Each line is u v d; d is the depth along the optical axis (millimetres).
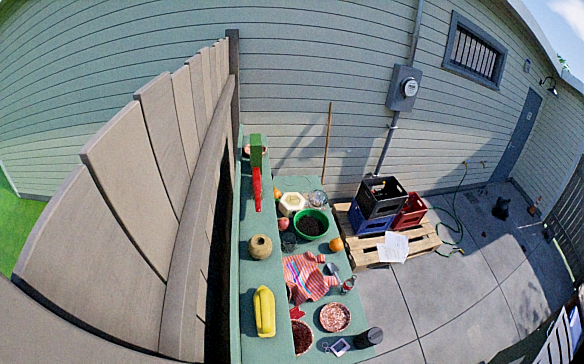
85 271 130
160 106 338
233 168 1823
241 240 757
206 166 587
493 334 922
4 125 1221
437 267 1788
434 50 1488
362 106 1812
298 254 1103
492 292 1339
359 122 1909
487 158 2479
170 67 1443
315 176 1644
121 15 1104
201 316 486
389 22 1356
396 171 2349
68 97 1367
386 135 2024
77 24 1014
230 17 1287
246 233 784
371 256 1834
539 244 1592
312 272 1007
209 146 670
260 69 1552
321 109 1801
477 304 1297
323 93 1714
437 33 1383
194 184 526
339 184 2361
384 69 1608
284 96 1703
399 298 1575
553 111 1632
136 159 259
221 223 1031
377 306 1540
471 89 1733
